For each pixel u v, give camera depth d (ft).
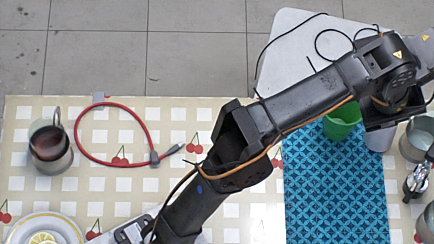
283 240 5.351
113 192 5.460
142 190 5.473
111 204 5.423
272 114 4.047
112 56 8.739
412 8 9.122
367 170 5.571
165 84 8.612
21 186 5.459
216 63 8.740
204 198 4.437
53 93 8.527
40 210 5.390
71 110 5.713
